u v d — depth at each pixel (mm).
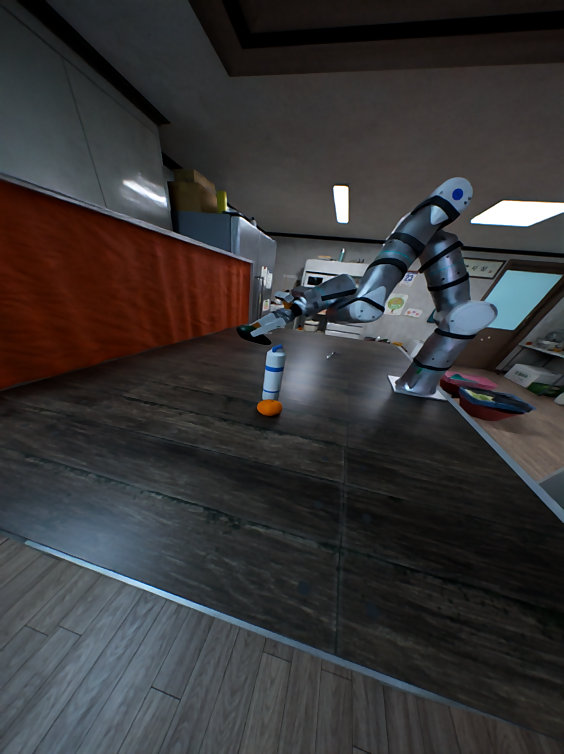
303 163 1462
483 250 2964
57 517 295
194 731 517
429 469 458
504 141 1080
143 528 294
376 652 213
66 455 393
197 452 433
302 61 801
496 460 510
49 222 557
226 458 426
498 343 3719
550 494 1116
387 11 635
